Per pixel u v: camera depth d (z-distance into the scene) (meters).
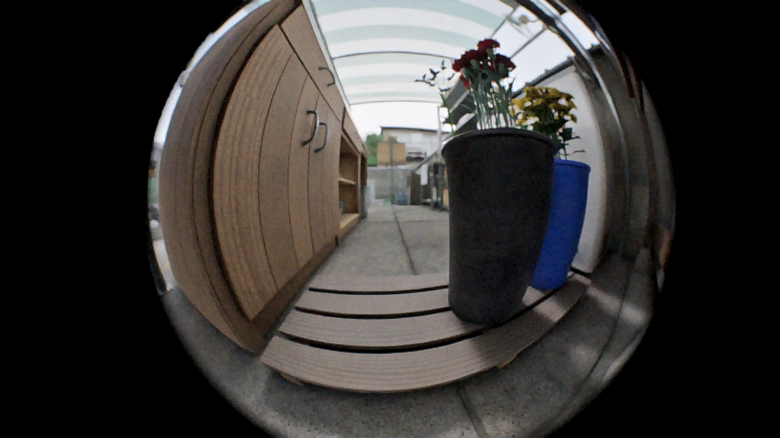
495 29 0.662
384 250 0.722
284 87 0.186
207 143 0.056
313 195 0.442
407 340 0.188
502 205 0.168
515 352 0.122
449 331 0.203
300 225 0.354
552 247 0.241
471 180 0.194
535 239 0.163
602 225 0.201
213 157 0.073
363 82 1.895
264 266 0.188
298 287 0.333
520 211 0.159
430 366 0.134
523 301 0.238
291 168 0.301
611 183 0.209
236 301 0.098
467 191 0.202
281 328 0.149
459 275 0.234
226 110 0.067
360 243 0.812
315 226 0.454
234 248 0.119
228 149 0.098
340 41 0.908
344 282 0.355
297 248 0.327
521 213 0.159
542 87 0.191
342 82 1.770
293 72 0.190
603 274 0.202
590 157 0.225
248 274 0.139
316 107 0.372
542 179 0.147
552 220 0.241
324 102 0.421
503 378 0.100
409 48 1.252
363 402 0.080
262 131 0.170
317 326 0.188
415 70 1.736
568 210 0.209
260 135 0.167
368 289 0.336
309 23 0.119
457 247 0.236
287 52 0.130
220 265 0.088
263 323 0.148
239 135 0.114
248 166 0.153
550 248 0.245
